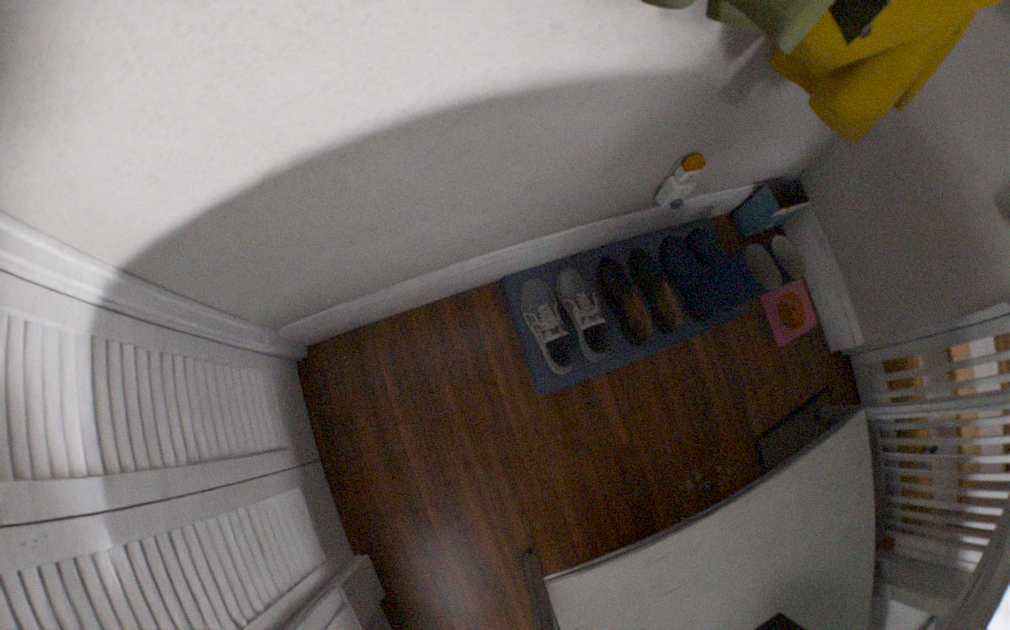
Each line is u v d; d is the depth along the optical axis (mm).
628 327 911
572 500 881
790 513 644
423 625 802
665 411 925
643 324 937
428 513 874
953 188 347
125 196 250
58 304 227
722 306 818
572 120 463
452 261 820
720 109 498
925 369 579
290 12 189
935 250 461
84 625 111
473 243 766
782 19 130
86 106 132
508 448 910
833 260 859
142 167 237
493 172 538
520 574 839
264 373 772
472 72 334
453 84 343
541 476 895
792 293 947
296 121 306
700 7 277
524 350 946
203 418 512
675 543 644
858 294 790
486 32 285
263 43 204
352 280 726
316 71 260
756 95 464
